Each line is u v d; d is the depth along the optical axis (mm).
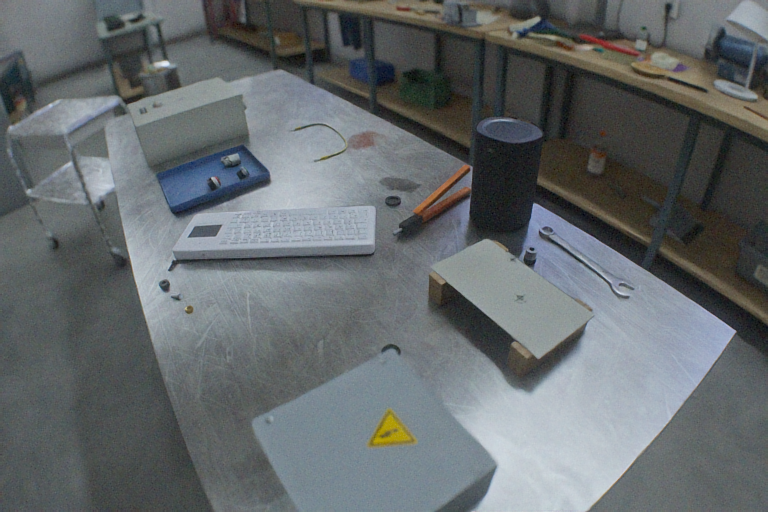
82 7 6001
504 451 480
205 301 703
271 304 693
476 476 382
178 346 627
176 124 1107
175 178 1049
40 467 1246
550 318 578
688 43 1796
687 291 1809
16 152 2600
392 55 3975
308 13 5017
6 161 2577
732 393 1360
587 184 2232
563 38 1807
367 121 1258
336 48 4790
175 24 7102
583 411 511
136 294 1980
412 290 704
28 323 1828
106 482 1234
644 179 2265
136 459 1313
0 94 4679
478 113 2381
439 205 867
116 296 1973
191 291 723
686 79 1479
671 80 1441
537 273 651
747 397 1333
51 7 5680
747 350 1503
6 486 1161
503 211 783
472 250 701
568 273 715
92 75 6093
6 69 3343
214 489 453
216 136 1190
